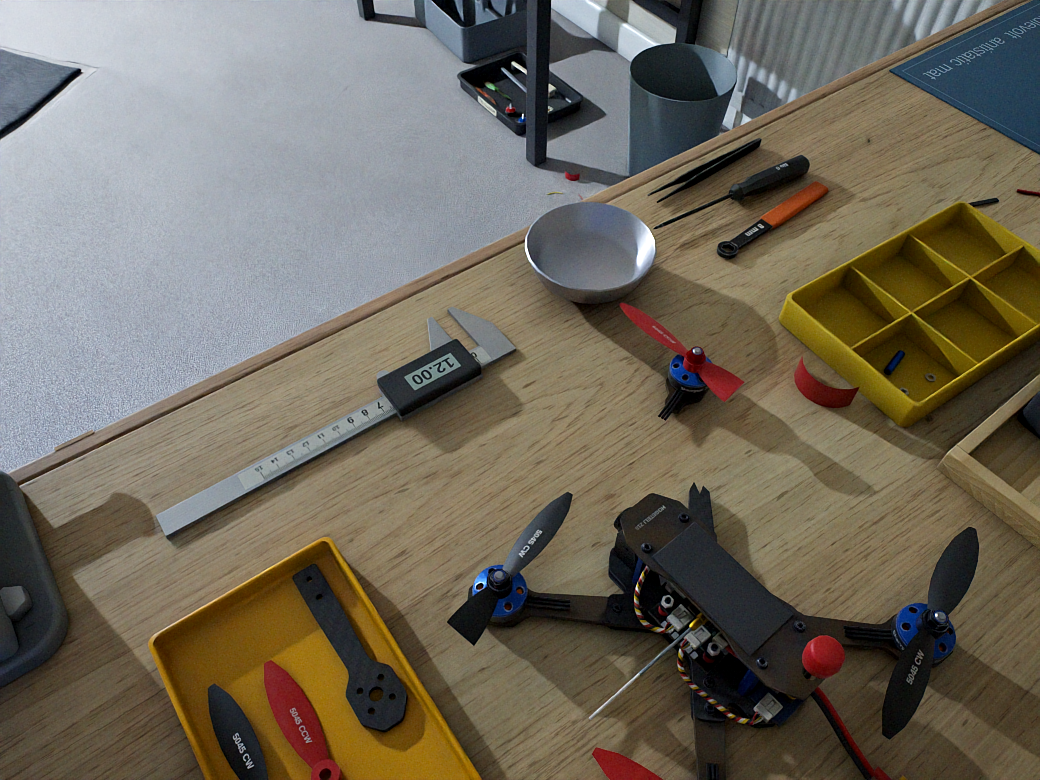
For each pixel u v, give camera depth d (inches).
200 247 75.09
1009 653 15.95
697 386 19.18
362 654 15.61
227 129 86.52
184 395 19.89
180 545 17.39
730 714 14.71
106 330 68.70
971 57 29.33
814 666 13.05
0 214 77.95
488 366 20.47
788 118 27.12
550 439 19.09
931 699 15.40
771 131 26.66
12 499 17.46
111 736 14.98
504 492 18.20
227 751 14.60
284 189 80.31
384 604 16.57
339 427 19.13
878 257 22.23
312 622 16.17
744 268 22.67
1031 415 18.53
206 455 18.81
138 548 17.34
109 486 18.29
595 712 14.07
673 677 15.66
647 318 20.14
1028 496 17.78
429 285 22.27
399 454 18.83
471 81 91.87
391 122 87.32
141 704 15.34
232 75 92.99
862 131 26.67
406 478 18.43
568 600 16.23
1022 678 15.65
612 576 16.80
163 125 86.96
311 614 16.27
